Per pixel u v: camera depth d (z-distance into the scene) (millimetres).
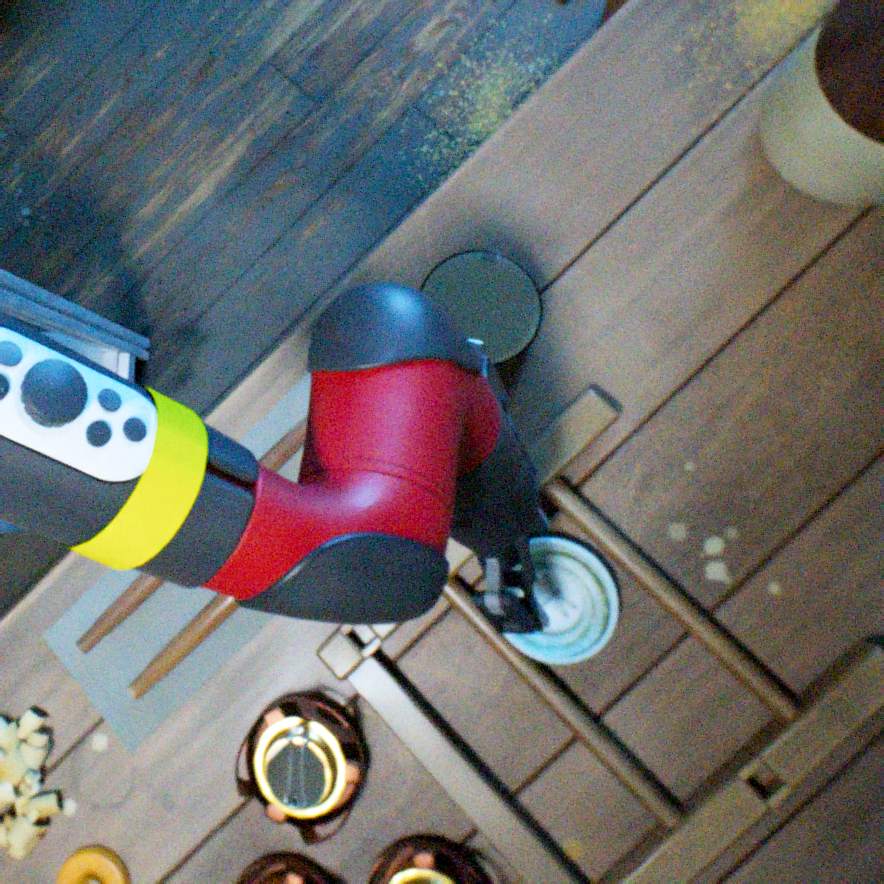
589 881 764
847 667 724
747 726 756
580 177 875
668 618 786
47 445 441
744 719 757
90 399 454
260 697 861
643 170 861
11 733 898
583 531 800
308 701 826
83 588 926
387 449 515
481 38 1817
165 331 1875
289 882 792
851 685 716
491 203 893
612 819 768
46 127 2040
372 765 825
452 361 556
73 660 910
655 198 854
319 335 583
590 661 795
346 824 821
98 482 446
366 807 819
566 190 876
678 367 821
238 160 1904
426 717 798
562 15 1783
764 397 798
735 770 731
